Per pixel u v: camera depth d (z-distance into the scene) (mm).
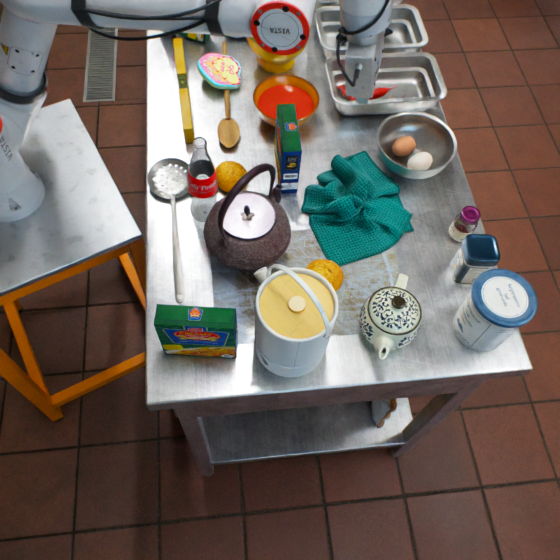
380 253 1128
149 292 1067
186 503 1709
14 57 1046
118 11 770
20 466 1743
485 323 946
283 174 1138
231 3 741
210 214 1038
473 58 2751
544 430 1861
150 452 1778
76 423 1814
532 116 2572
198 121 1286
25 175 1215
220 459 1581
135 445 1787
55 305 2016
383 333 957
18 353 1922
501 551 1676
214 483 1740
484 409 1888
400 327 952
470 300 964
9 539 1645
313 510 1712
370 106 1270
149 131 1266
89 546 1642
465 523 1711
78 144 1360
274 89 1299
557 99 2632
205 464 1579
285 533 1678
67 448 1777
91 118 2465
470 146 2467
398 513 1718
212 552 1646
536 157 2450
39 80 1136
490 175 2390
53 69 2608
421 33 1369
